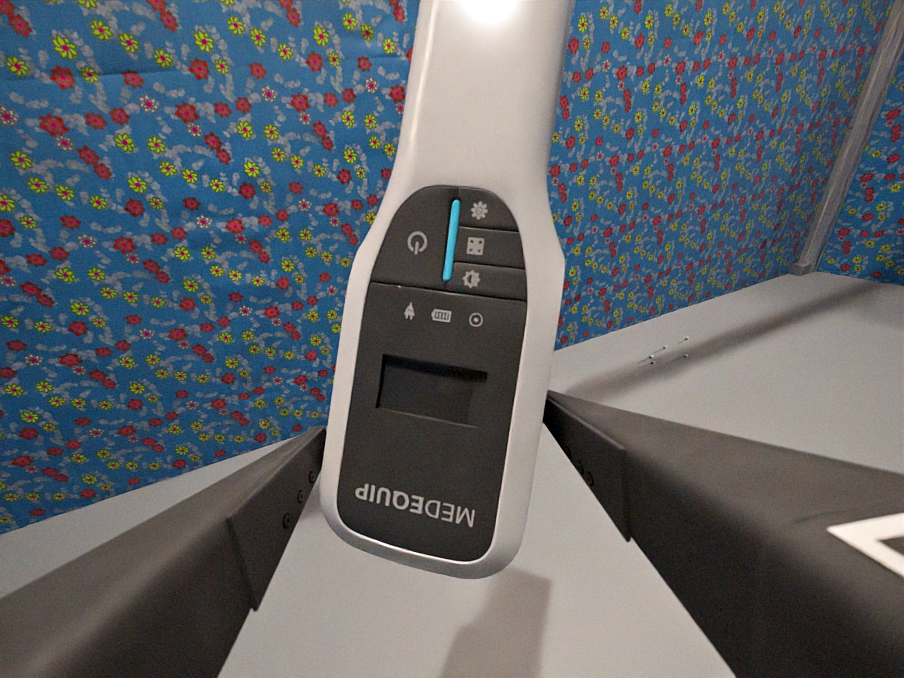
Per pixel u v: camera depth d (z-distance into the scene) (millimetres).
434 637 295
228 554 61
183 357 449
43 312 380
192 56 339
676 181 617
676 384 544
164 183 371
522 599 311
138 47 324
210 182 385
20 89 310
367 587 338
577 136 515
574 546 346
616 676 258
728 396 505
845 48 627
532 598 310
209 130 366
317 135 401
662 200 623
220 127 368
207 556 56
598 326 700
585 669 264
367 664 284
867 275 771
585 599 304
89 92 325
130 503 477
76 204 354
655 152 576
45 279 369
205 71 347
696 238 695
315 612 324
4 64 301
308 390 532
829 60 626
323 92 387
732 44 543
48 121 323
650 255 670
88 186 351
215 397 486
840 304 694
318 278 468
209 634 54
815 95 649
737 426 453
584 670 263
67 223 357
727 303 764
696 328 687
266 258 436
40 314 380
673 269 709
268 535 73
